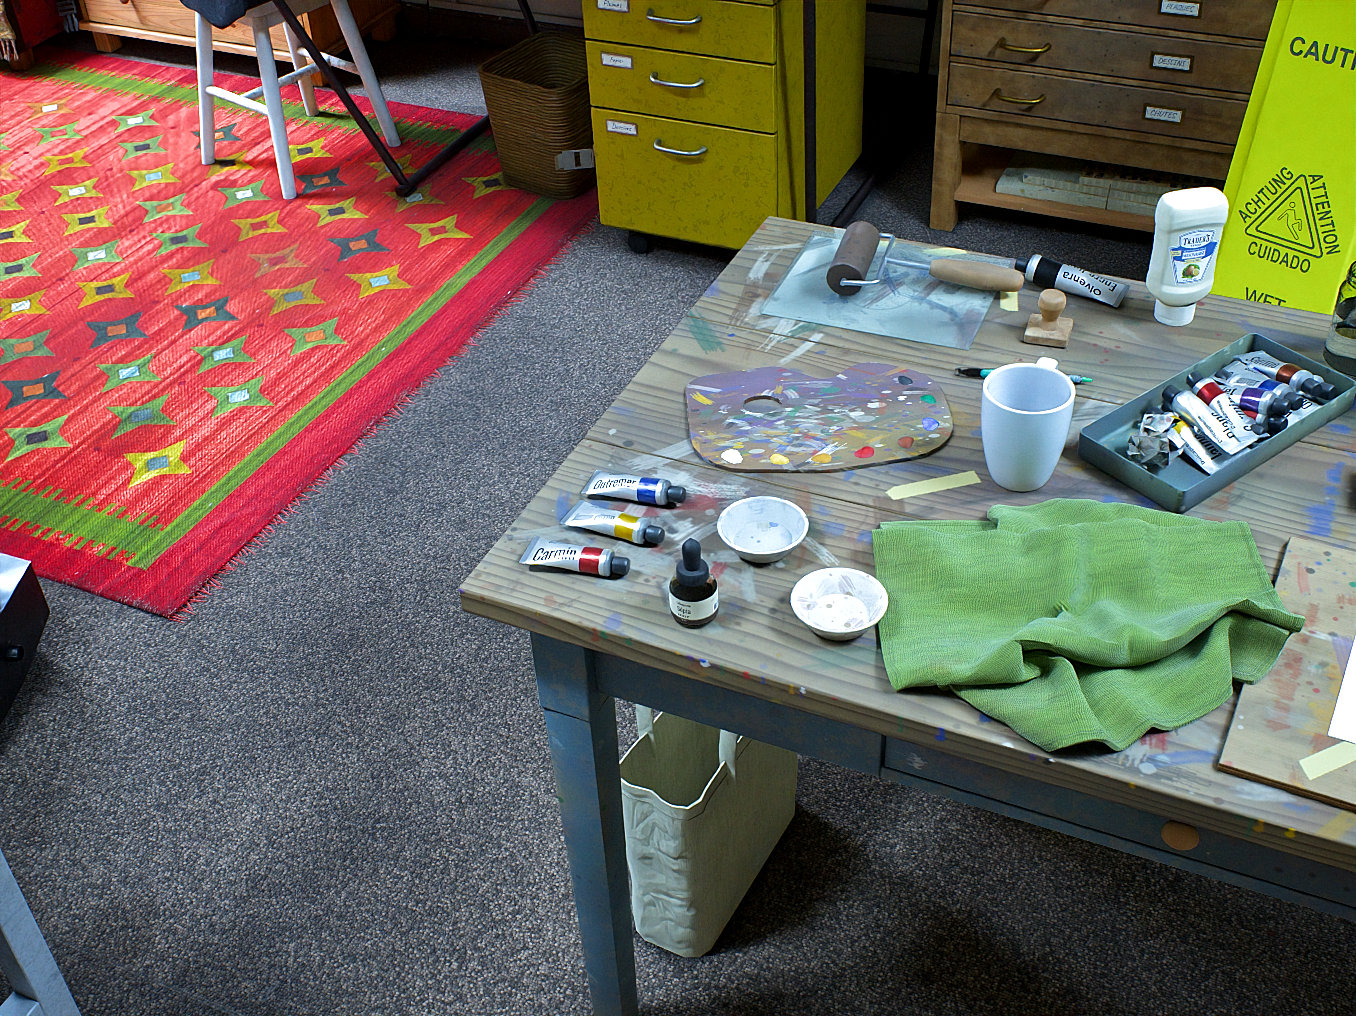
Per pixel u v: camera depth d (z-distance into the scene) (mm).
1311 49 2518
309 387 3056
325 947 2044
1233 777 1222
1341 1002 1911
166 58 4376
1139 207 3234
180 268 3445
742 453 1569
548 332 3176
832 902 2061
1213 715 1273
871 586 1385
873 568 1433
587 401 2980
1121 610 1359
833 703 1315
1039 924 2019
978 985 1953
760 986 1967
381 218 3579
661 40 3022
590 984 1846
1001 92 3175
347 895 2107
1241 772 1218
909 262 1789
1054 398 1499
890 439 1575
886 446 1566
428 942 2042
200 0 3452
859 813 2174
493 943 2036
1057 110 3147
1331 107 2526
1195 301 1703
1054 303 1677
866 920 2036
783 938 2021
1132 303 1759
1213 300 1756
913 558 1407
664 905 1965
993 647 1311
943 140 3293
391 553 2658
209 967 2028
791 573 1433
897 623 1368
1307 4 2499
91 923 2091
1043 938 2002
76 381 3113
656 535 1456
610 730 1587
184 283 3393
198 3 3458
